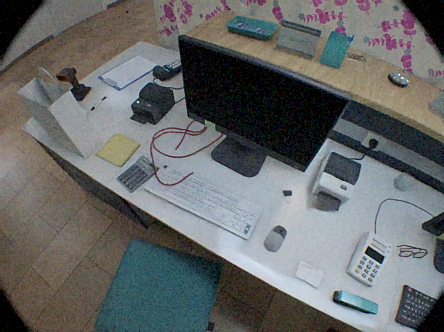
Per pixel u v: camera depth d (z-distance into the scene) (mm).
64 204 1579
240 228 767
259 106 685
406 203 861
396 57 829
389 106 673
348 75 754
